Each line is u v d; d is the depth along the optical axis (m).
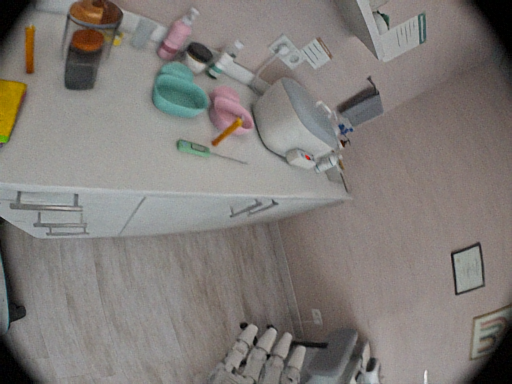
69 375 0.346
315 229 1.544
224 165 0.456
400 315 0.948
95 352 0.519
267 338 0.151
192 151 0.385
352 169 1.346
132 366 0.610
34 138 0.161
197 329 0.986
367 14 0.298
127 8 0.298
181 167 0.364
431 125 0.903
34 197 0.223
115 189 0.254
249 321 1.280
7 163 0.121
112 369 0.528
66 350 0.414
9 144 0.125
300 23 0.486
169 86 0.394
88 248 0.739
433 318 0.760
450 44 0.466
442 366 0.555
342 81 0.811
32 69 0.148
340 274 1.348
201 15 0.404
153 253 1.008
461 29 0.347
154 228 0.796
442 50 0.523
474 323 0.498
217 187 0.415
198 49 0.438
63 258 0.616
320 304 1.432
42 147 0.171
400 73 0.747
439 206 0.872
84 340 0.513
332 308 1.350
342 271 1.340
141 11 0.326
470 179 0.709
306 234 1.600
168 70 0.371
